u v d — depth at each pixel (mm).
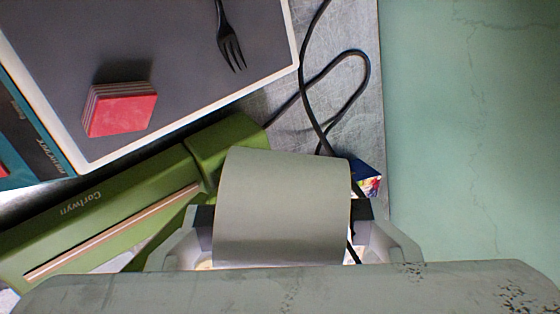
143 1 348
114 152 404
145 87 364
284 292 151
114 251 496
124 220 482
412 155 722
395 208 865
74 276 164
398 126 716
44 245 445
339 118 663
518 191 555
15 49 316
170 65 386
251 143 503
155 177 482
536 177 519
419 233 831
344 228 183
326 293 150
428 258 849
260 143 511
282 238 184
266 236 184
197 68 402
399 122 708
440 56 557
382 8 608
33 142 371
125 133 393
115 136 389
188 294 153
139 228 500
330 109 654
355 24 603
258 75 443
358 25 606
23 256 438
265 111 587
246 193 186
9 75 333
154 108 397
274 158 201
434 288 149
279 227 183
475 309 142
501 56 478
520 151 521
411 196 789
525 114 488
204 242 199
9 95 340
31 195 465
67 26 327
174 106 407
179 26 374
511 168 546
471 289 148
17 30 311
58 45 330
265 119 594
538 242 569
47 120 359
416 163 723
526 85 469
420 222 807
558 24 407
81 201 470
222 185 187
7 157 380
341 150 713
